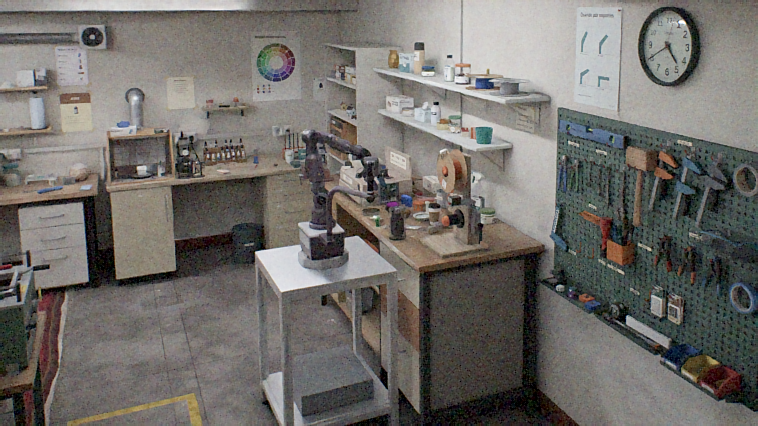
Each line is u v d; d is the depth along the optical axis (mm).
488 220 3683
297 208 5582
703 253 2466
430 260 3171
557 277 3270
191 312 4687
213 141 5853
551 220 3360
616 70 2856
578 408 3255
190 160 5219
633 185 2778
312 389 3295
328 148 5566
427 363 3215
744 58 2281
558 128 3171
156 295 4958
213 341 4286
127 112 5536
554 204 3328
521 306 3451
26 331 2617
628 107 2809
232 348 4199
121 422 3458
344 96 5566
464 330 3324
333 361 3552
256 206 5938
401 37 4925
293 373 3437
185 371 3937
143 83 5558
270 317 4613
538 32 3360
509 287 3404
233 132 5915
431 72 4176
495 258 3264
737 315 2346
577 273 3158
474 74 3664
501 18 3665
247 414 3526
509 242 3410
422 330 3192
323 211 3298
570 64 3143
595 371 3118
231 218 6004
